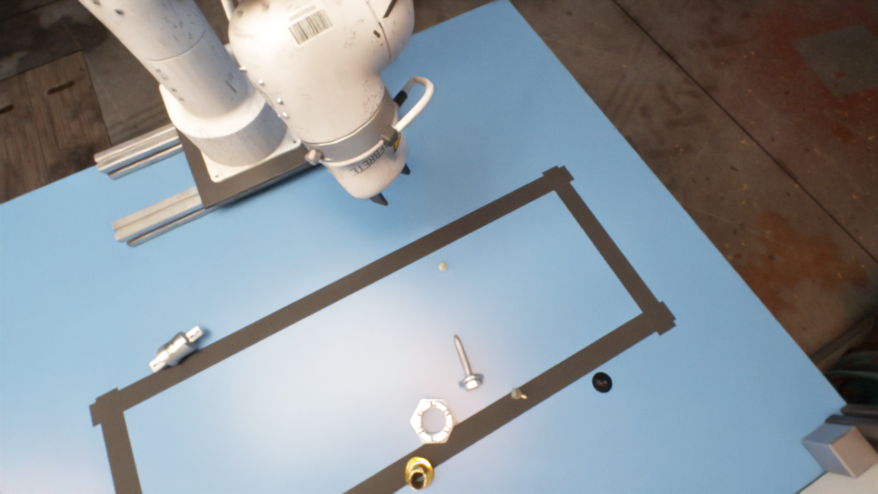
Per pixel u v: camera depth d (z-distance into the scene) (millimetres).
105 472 441
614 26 1731
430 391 466
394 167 329
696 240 527
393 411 459
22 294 514
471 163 574
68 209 556
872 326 1199
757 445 441
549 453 441
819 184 1447
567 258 521
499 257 523
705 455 439
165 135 568
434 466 438
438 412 458
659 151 1506
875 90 1592
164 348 461
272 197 559
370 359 479
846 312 1284
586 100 610
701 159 1491
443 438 432
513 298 503
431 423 454
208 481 436
